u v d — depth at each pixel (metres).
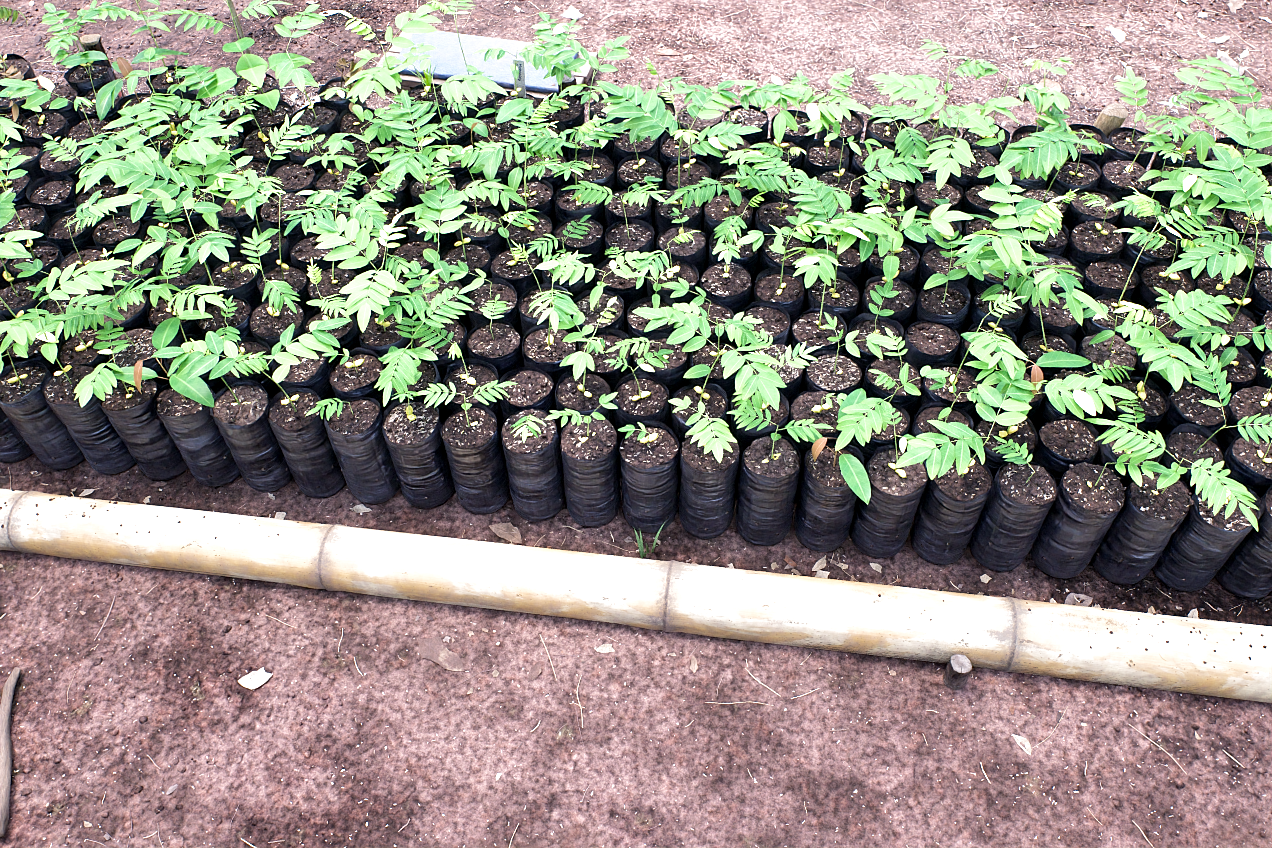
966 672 1.477
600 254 1.893
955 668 1.478
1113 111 2.042
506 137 2.041
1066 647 1.490
